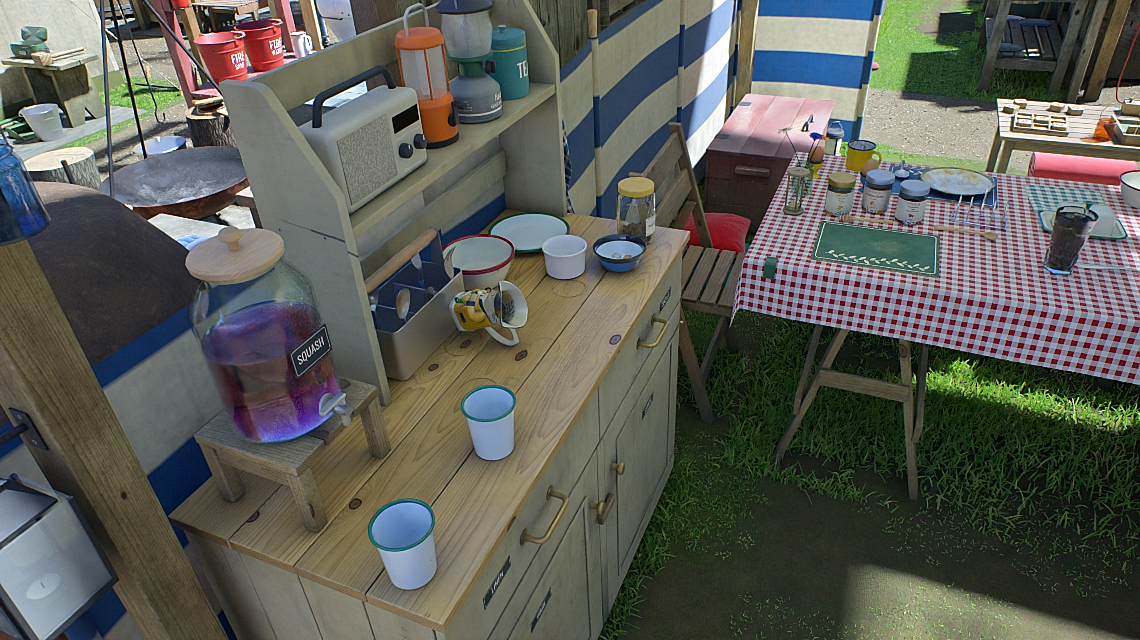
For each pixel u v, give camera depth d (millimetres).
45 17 5565
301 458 1038
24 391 825
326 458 1228
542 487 1248
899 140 4459
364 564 1049
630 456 1751
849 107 4239
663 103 3288
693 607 1935
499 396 1217
